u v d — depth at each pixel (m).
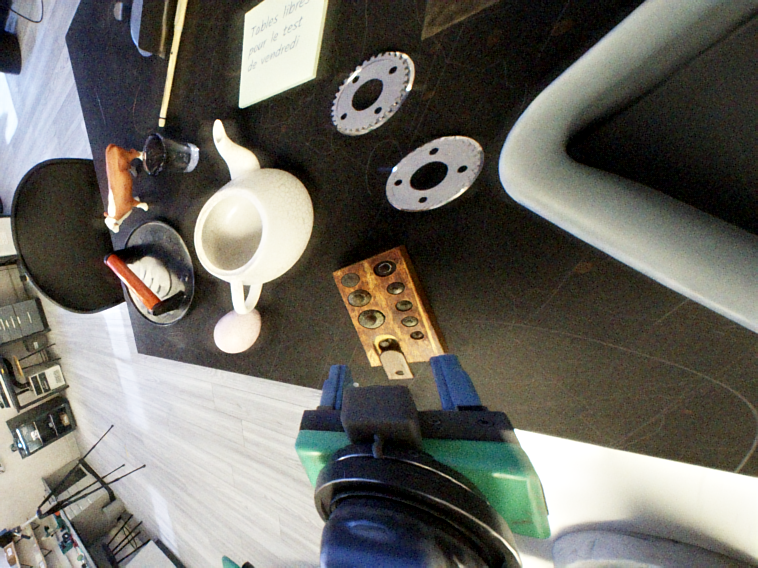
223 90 0.312
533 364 0.206
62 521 3.812
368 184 0.244
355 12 0.216
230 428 1.516
